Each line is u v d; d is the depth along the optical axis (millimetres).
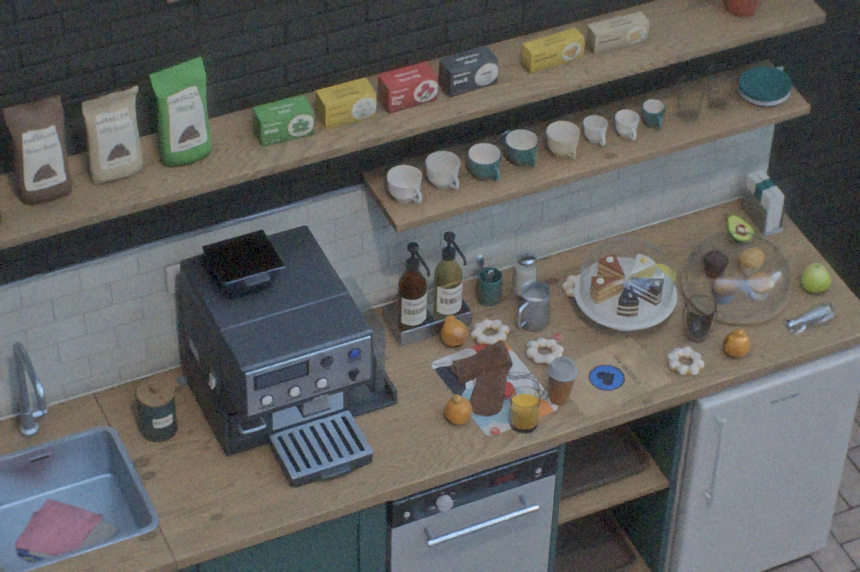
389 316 5973
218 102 5383
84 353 5720
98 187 5213
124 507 5756
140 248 5564
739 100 5968
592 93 5904
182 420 5754
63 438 5698
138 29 5141
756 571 6544
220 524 5506
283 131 5320
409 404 5809
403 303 5895
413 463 5662
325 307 5429
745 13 5721
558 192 6081
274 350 5320
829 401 6136
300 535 5595
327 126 5370
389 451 5690
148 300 5695
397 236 5927
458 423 5739
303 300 5445
